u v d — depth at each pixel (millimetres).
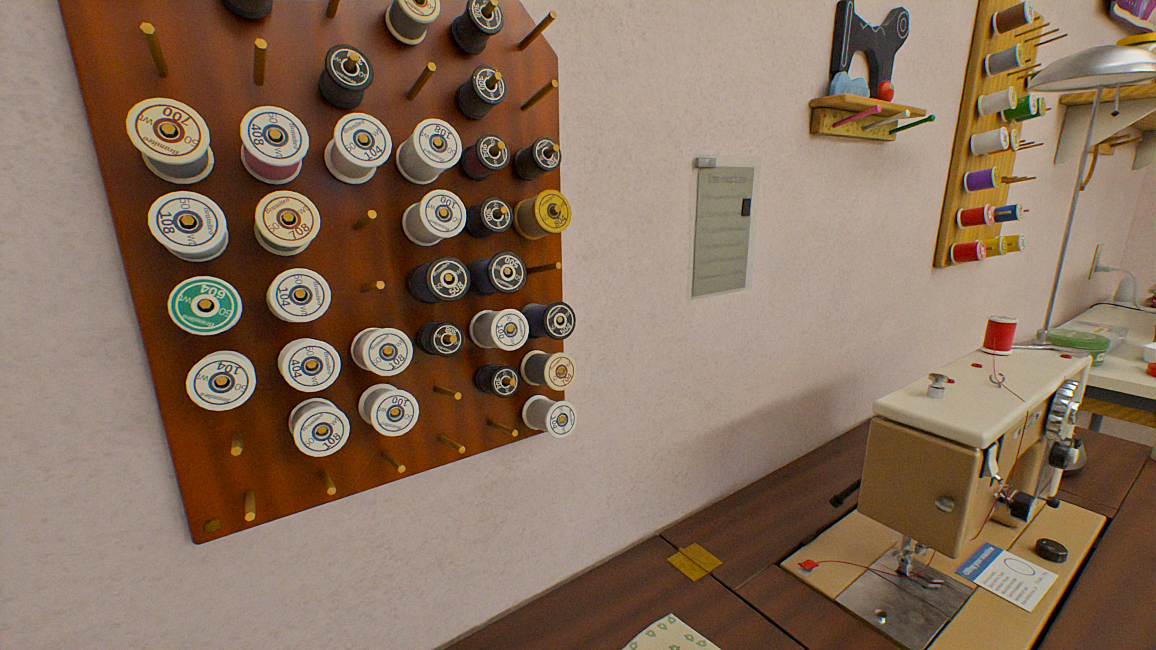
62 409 272
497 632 453
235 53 271
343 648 397
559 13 393
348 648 400
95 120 245
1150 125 1571
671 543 568
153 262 269
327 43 294
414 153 298
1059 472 628
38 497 274
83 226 262
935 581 499
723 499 645
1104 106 1135
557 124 393
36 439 269
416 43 315
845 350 789
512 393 378
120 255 273
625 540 572
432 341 335
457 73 341
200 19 260
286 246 262
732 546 560
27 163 246
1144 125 1569
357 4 299
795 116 593
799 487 670
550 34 392
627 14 429
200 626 334
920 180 820
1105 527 608
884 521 471
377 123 279
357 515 381
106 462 288
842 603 479
